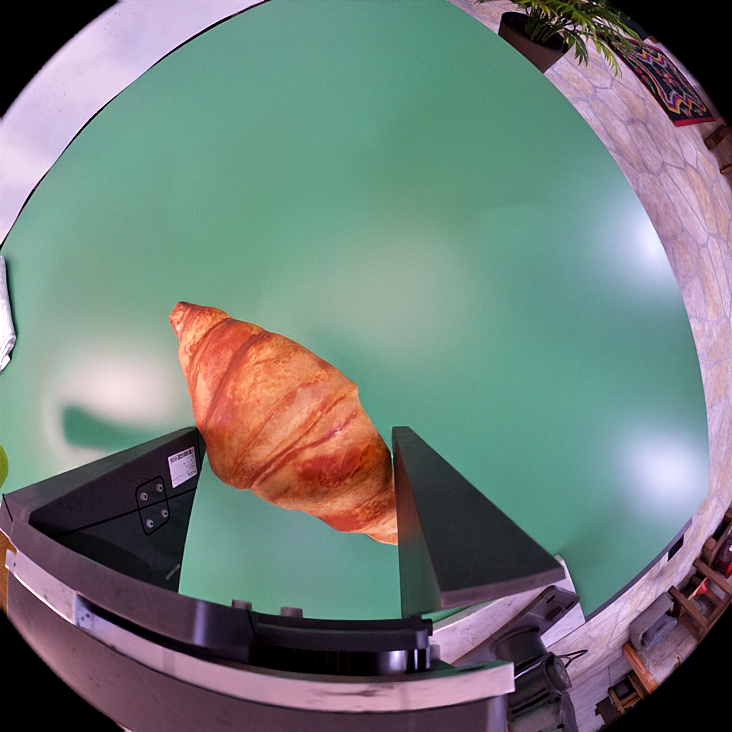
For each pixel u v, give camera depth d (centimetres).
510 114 24.9
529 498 28.3
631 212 25.3
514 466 28.1
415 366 27.4
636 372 27.0
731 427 97.6
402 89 24.9
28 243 26.9
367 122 25.4
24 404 29.1
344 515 11.4
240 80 24.9
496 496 28.4
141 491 8.3
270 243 26.7
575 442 27.8
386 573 29.4
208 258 26.9
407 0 22.9
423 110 25.2
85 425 28.8
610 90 83.7
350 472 10.9
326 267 26.8
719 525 104.3
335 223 26.5
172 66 24.4
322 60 24.6
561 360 27.1
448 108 25.1
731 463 99.6
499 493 28.3
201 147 25.8
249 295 27.2
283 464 10.8
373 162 25.9
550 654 20.8
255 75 24.9
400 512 9.6
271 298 27.1
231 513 29.1
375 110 25.3
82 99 20.3
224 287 27.1
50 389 28.6
